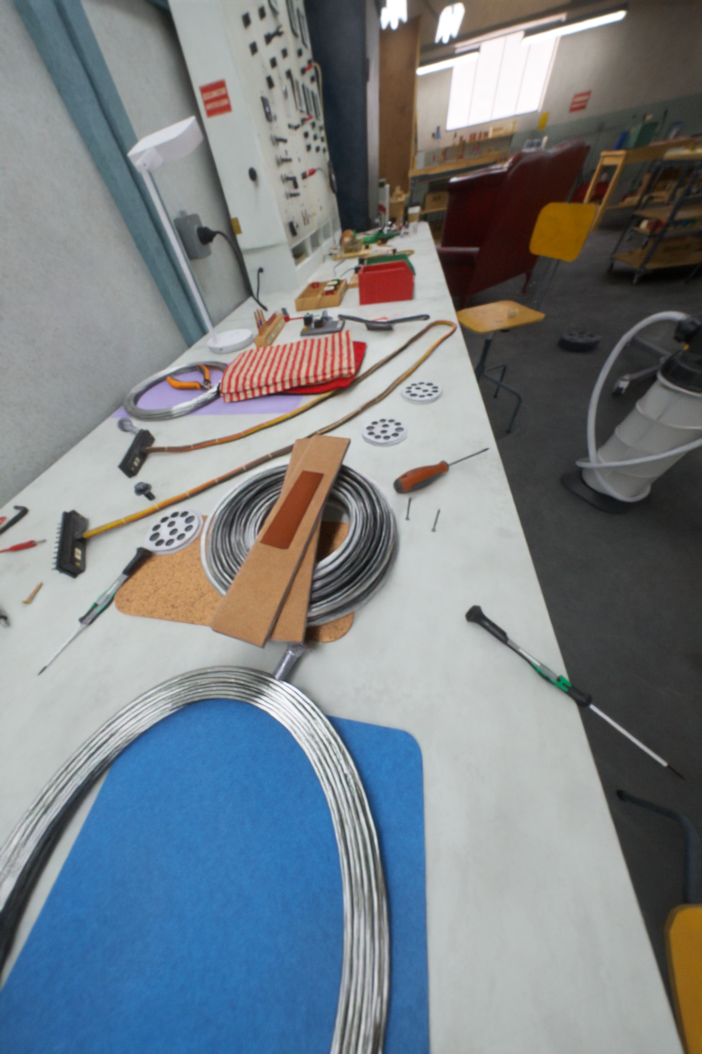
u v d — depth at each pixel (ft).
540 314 4.525
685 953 1.060
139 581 0.997
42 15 1.475
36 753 0.718
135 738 0.694
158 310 2.399
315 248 4.493
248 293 3.796
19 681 0.842
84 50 1.671
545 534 4.184
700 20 14.559
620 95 16.518
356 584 0.765
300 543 0.789
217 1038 0.433
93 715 0.756
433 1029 0.422
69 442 1.794
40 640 0.919
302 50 3.881
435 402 1.499
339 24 4.591
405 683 0.707
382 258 2.934
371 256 3.097
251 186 2.902
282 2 3.287
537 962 0.445
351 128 5.385
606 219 17.028
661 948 1.998
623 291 9.632
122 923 0.516
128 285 2.123
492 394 6.720
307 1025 0.430
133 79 2.073
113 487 1.401
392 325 2.214
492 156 9.605
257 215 3.070
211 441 1.498
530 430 5.712
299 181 3.641
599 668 3.070
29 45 1.504
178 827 0.587
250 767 0.633
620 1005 0.415
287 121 3.330
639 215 9.998
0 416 1.473
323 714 0.648
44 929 0.524
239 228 3.175
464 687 0.686
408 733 0.634
